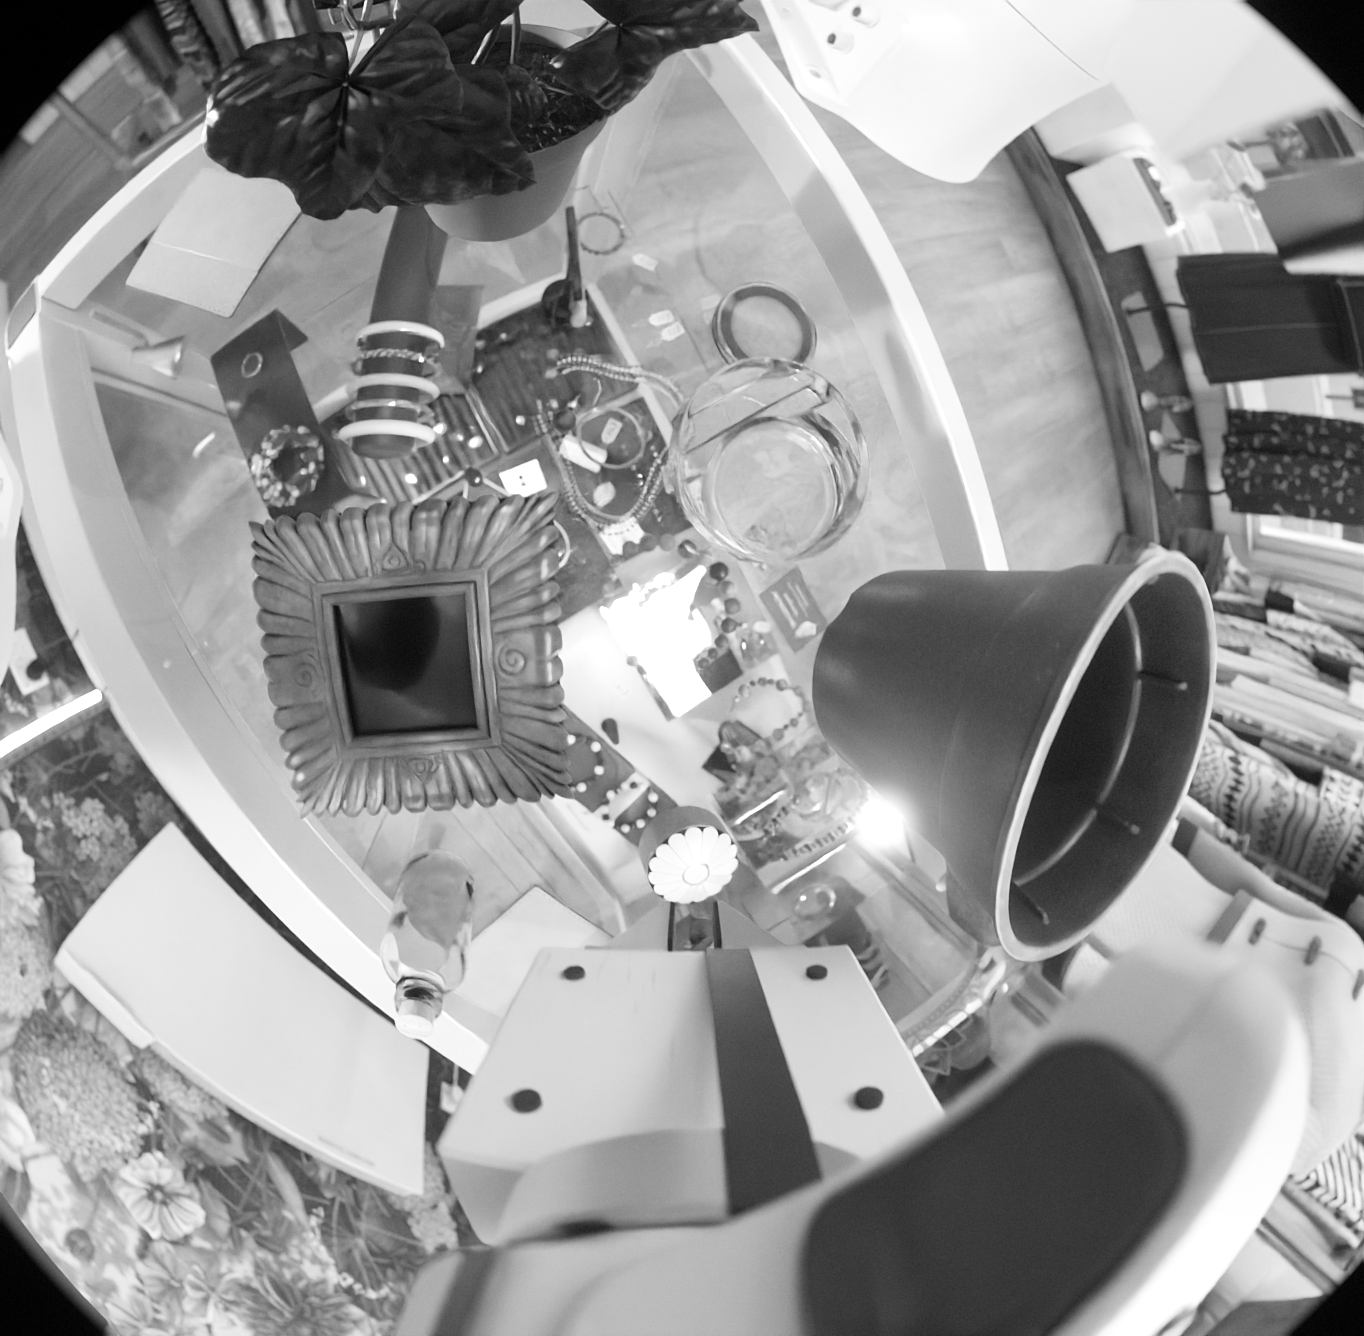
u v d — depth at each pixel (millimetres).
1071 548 1543
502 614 203
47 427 97
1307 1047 184
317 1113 588
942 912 664
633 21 57
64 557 125
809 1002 113
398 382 277
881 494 1249
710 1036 101
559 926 268
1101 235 1062
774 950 141
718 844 256
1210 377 1032
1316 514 840
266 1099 511
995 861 131
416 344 280
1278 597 925
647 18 56
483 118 76
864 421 1179
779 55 754
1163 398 1258
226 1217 276
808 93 168
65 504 118
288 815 234
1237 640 981
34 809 381
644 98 241
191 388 271
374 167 67
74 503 122
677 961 135
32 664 446
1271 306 613
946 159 188
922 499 1292
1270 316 638
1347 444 617
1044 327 1268
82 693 602
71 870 423
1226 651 988
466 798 215
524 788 223
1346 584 1053
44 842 381
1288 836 670
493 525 190
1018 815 122
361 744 196
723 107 803
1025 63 89
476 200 125
